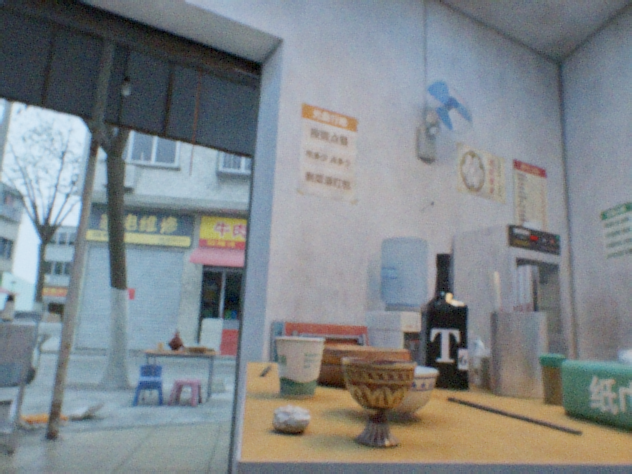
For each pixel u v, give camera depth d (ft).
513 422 1.895
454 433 1.631
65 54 12.042
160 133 12.900
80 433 11.043
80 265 11.134
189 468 8.773
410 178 10.211
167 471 8.538
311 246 8.692
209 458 9.483
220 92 14.110
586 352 11.954
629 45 11.261
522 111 12.663
